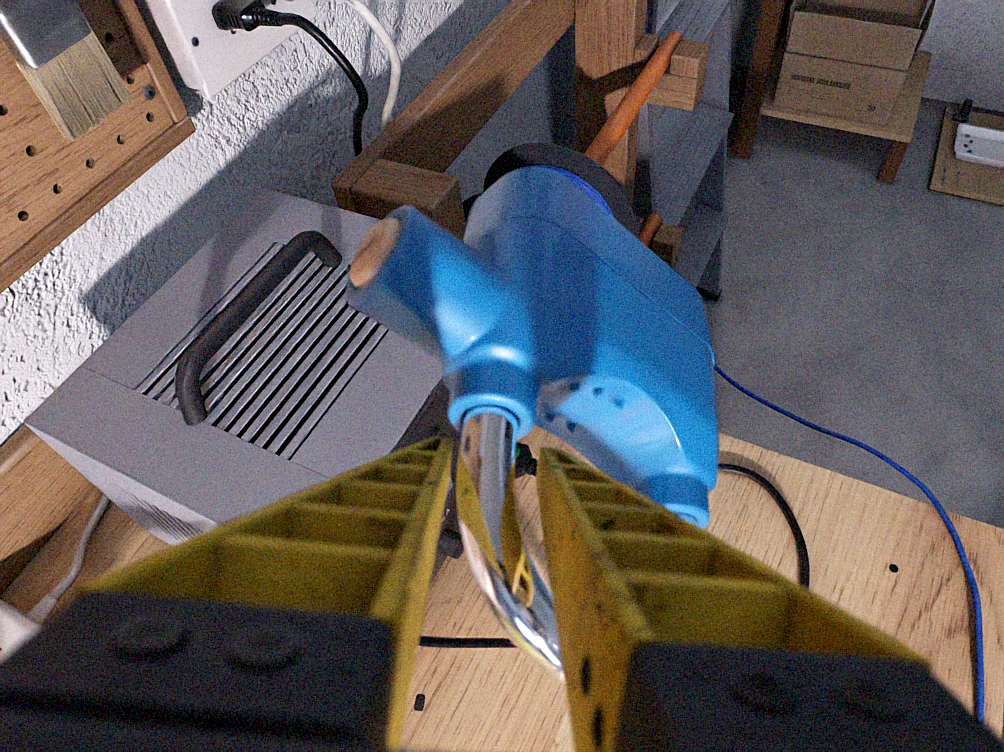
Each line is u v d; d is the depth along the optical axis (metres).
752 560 0.073
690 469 0.152
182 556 0.058
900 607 0.382
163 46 0.428
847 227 1.827
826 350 1.588
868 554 0.402
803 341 1.609
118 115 0.402
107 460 0.325
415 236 0.116
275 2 0.464
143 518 0.404
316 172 0.610
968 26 1.954
